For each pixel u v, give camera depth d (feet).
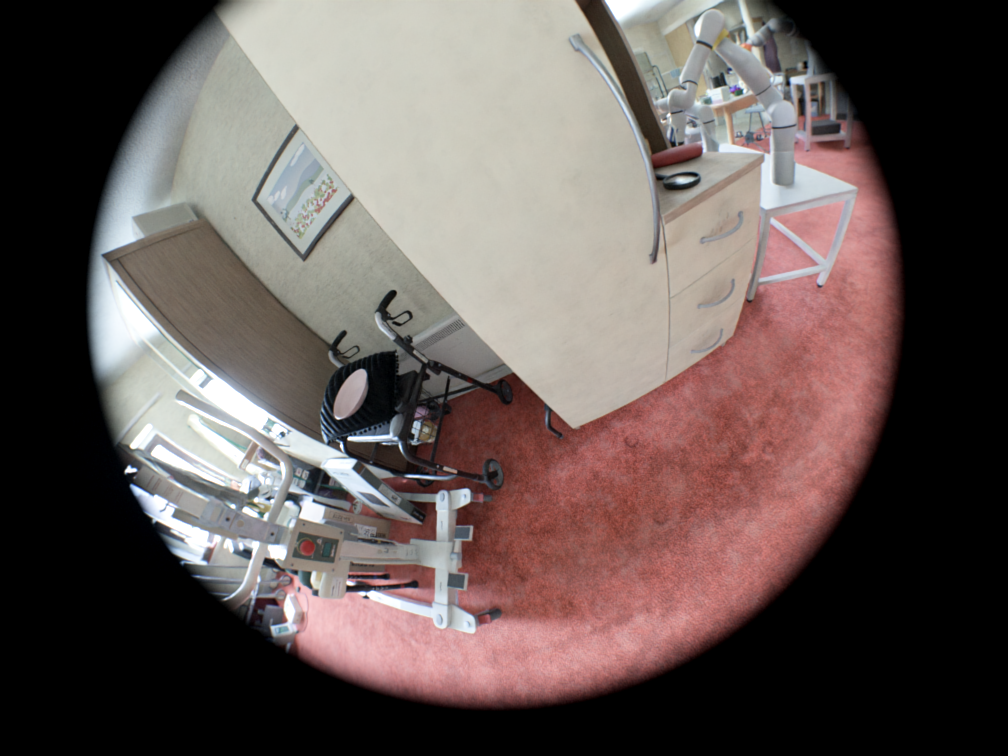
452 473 1.930
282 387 2.237
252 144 1.453
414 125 0.677
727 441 1.331
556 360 1.542
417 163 0.769
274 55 0.337
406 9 0.375
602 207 0.936
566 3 0.390
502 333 1.337
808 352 1.087
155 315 0.840
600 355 1.574
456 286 1.123
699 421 1.691
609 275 1.163
